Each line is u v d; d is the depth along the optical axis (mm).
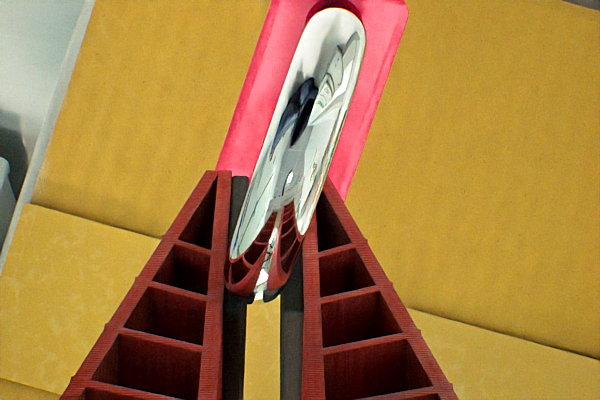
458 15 449
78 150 430
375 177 435
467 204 435
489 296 429
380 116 439
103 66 437
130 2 442
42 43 763
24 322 415
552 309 430
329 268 163
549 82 446
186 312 153
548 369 423
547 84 446
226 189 176
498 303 429
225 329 153
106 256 421
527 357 424
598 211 438
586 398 422
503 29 449
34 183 553
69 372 412
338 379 145
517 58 447
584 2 567
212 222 180
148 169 431
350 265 164
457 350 423
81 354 414
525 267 432
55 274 419
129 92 436
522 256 433
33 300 417
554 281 432
